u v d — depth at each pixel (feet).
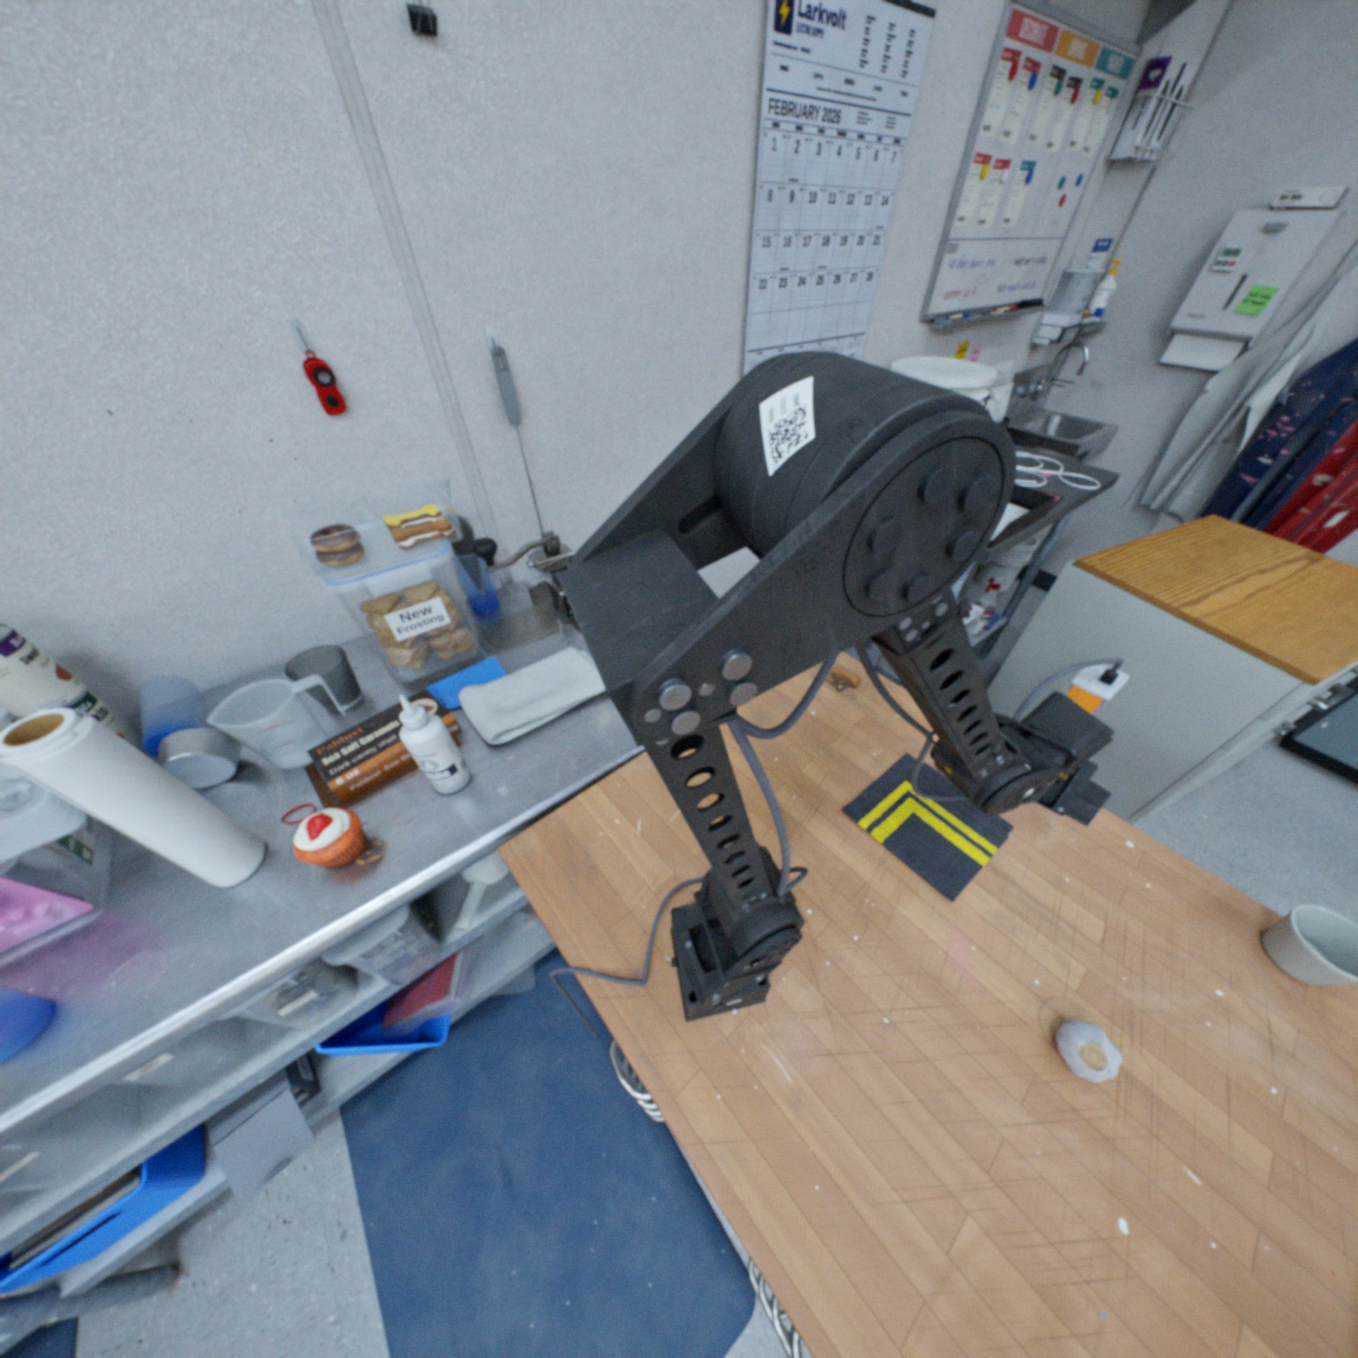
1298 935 1.719
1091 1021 1.681
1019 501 4.895
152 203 1.881
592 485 3.729
